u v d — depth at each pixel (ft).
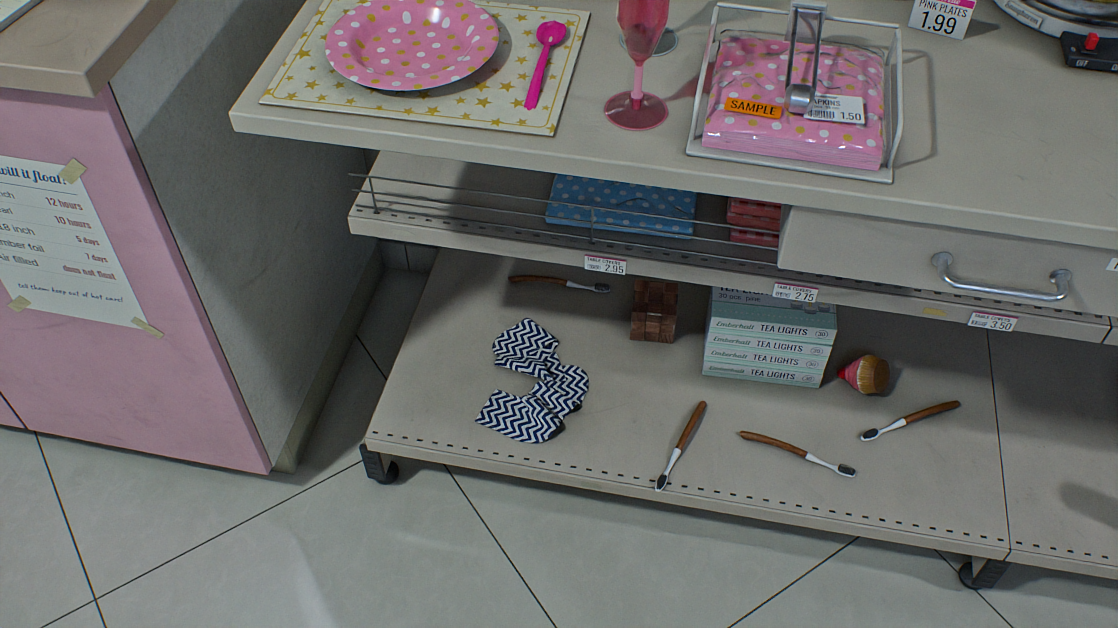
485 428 5.061
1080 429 5.038
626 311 5.591
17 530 5.285
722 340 5.032
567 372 5.292
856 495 4.789
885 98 3.104
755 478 4.856
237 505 5.391
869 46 3.326
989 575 4.796
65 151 3.518
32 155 3.573
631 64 3.256
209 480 5.498
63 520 5.327
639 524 5.309
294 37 3.373
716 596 5.031
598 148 2.966
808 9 3.096
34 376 4.869
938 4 3.299
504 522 5.320
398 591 5.055
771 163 2.895
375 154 5.861
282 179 4.782
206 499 5.416
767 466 4.902
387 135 3.030
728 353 5.115
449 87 3.152
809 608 4.983
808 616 4.955
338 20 3.316
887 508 4.739
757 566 5.141
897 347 5.408
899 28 3.401
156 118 3.615
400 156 4.562
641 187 4.330
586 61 3.268
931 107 3.100
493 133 3.015
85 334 4.457
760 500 4.774
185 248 3.969
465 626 4.929
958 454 4.942
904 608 4.979
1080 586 5.047
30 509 5.371
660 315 5.258
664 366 5.327
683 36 3.366
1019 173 2.888
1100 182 2.861
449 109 3.075
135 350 4.472
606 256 4.139
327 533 5.277
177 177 3.825
